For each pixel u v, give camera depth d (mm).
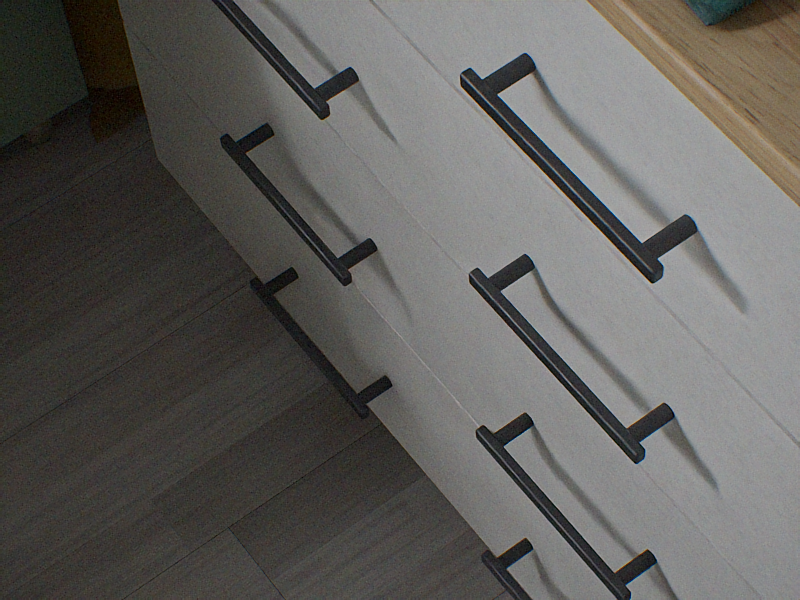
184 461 1937
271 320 2006
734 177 1020
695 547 1349
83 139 2121
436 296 1506
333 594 1865
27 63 1943
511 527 1673
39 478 1936
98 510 1917
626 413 1319
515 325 1285
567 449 1452
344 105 1442
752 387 1138
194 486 1924
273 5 1450
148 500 1919
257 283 1779
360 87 1395
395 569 1874
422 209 1427
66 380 1985
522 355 1422
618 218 1162
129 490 1925
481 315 1447
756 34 997
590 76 1091
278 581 1874
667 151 1065
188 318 2012
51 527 1911
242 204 1810
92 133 2108
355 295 1677
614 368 1293
